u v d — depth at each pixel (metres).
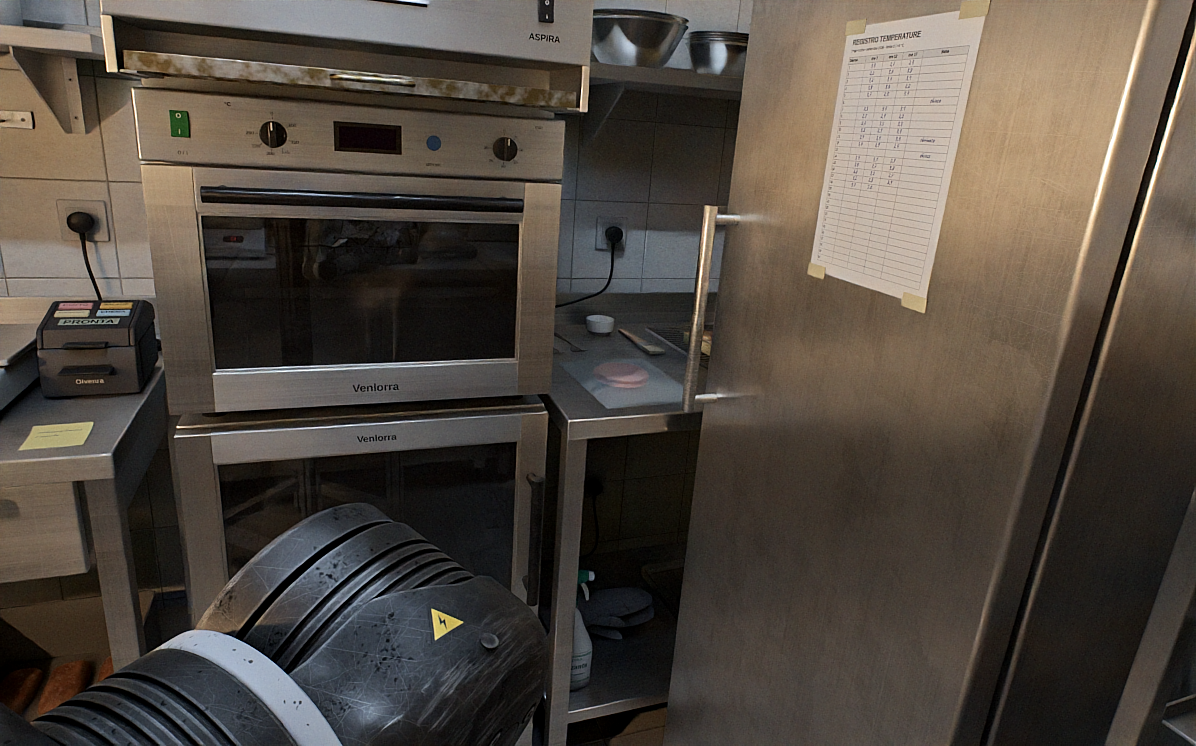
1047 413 0.667
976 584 0.742
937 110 0.763
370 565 0.249
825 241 0.944
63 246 1.483
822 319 0.958
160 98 0.966
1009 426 0.698
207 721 0.186
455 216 1.145
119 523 1.099
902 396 0.828
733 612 1.209
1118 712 0.667
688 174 1.904
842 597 0.942
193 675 0.196
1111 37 0.593
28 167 1.423
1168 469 0.758
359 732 0.206
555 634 1.455
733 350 1.175
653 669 1.672
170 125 0.974
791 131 1.005
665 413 1.346
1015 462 0.693
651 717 1.797
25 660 1.550
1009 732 0.810
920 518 0.810
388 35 0.944
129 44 0.913
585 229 1.854
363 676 0.218
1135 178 0.612
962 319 0.745
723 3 1.795
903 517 0.834
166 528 1.728
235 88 1.051
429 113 1.085
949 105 0.748
